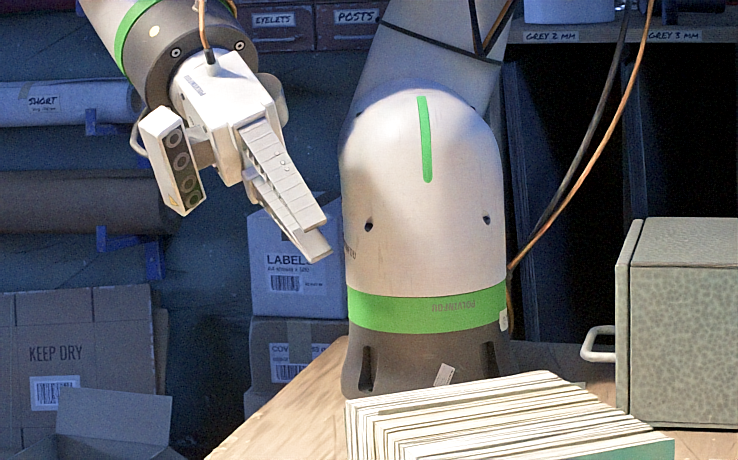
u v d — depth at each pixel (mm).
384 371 1186
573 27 2260
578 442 805
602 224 3043
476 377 1181
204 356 3467
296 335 2920
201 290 3421
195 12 1126
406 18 1304
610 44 2932
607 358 1141
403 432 841
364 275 1180
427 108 1134
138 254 3447
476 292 1171
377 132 1141
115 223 3256
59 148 3436
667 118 2640
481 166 1148
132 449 3227
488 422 851
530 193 2373
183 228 3391
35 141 3451
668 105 2669
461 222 1148
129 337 3424
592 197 2999
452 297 1162
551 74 2599
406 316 1167
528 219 2360
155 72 1121
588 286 2912
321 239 1042
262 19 2957
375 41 1337
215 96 1086
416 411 876
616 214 3027
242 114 1051
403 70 1305
